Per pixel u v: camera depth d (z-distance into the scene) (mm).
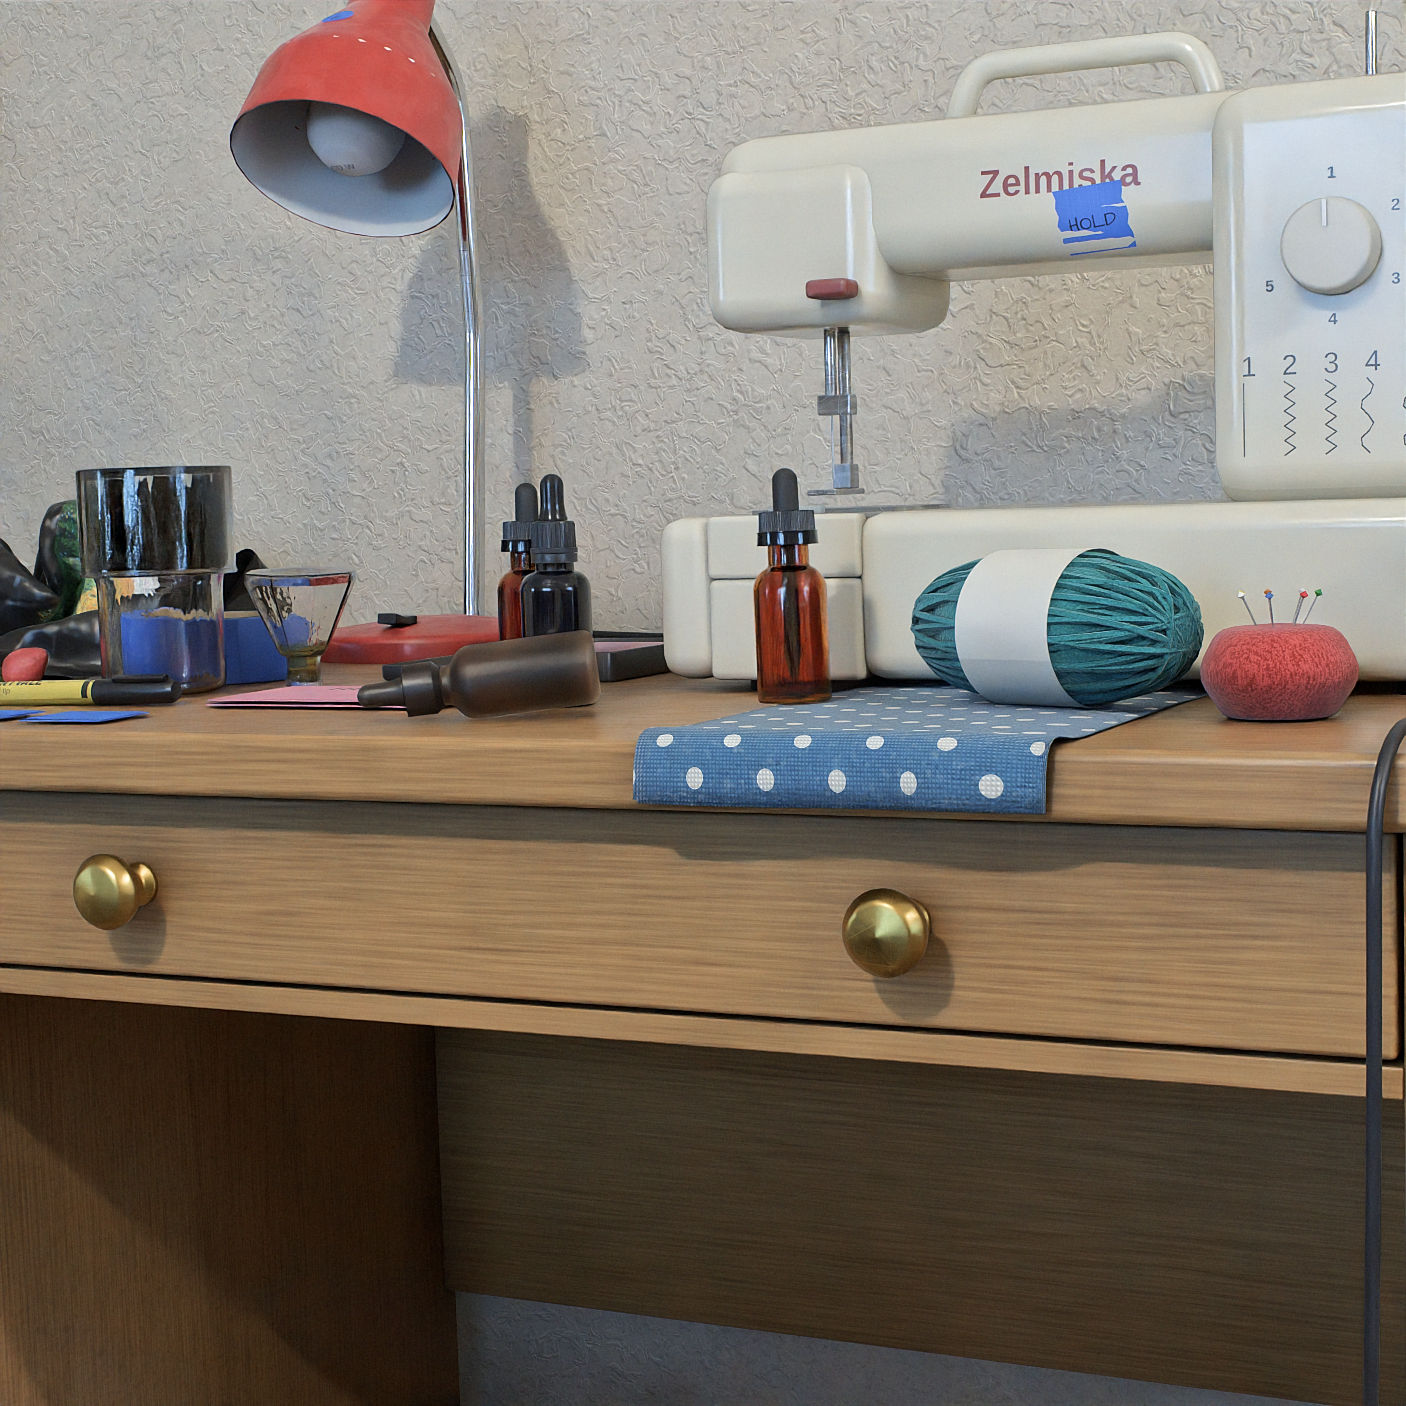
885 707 1074
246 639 1360
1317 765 867
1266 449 1104
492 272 1685
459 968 1059
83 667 1570
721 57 1596
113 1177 1406
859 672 1167
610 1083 1652
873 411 1574
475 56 1675
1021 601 1022
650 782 970
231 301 1780
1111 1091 1500
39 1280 1351
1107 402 1508
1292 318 1093
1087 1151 1510
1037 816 914
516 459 1690
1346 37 1426
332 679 1375
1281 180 1090
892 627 1157
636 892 1018
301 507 1771
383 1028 1653
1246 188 1096
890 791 929
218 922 1113
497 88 1670
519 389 1684
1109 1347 1516
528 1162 1686
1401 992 895
